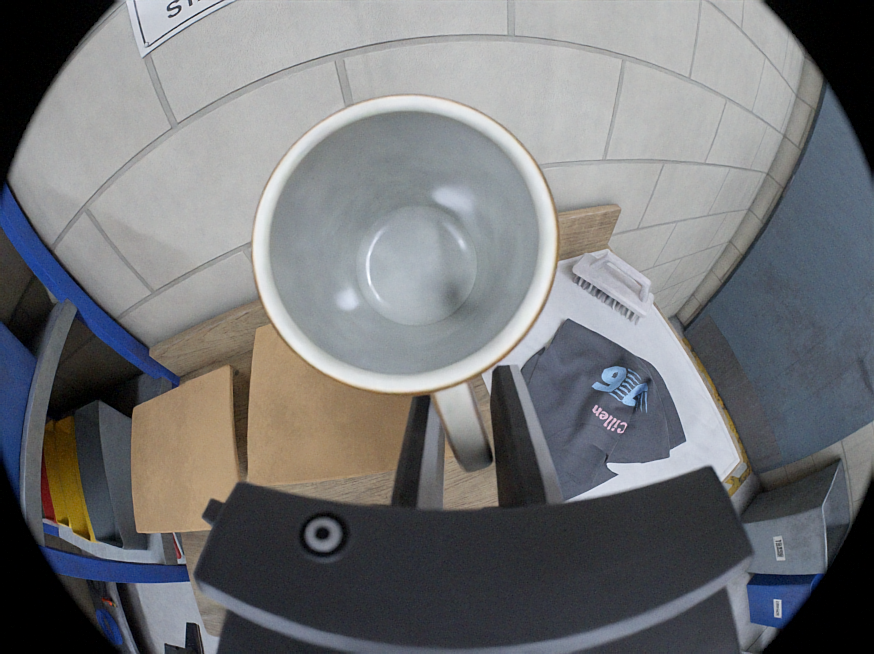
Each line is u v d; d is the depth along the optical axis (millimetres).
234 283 397
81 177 134
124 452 286
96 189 164
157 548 235
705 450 318
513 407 77
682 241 735
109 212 199
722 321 1005
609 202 511
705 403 360
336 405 283
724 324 995
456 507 336
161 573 198
